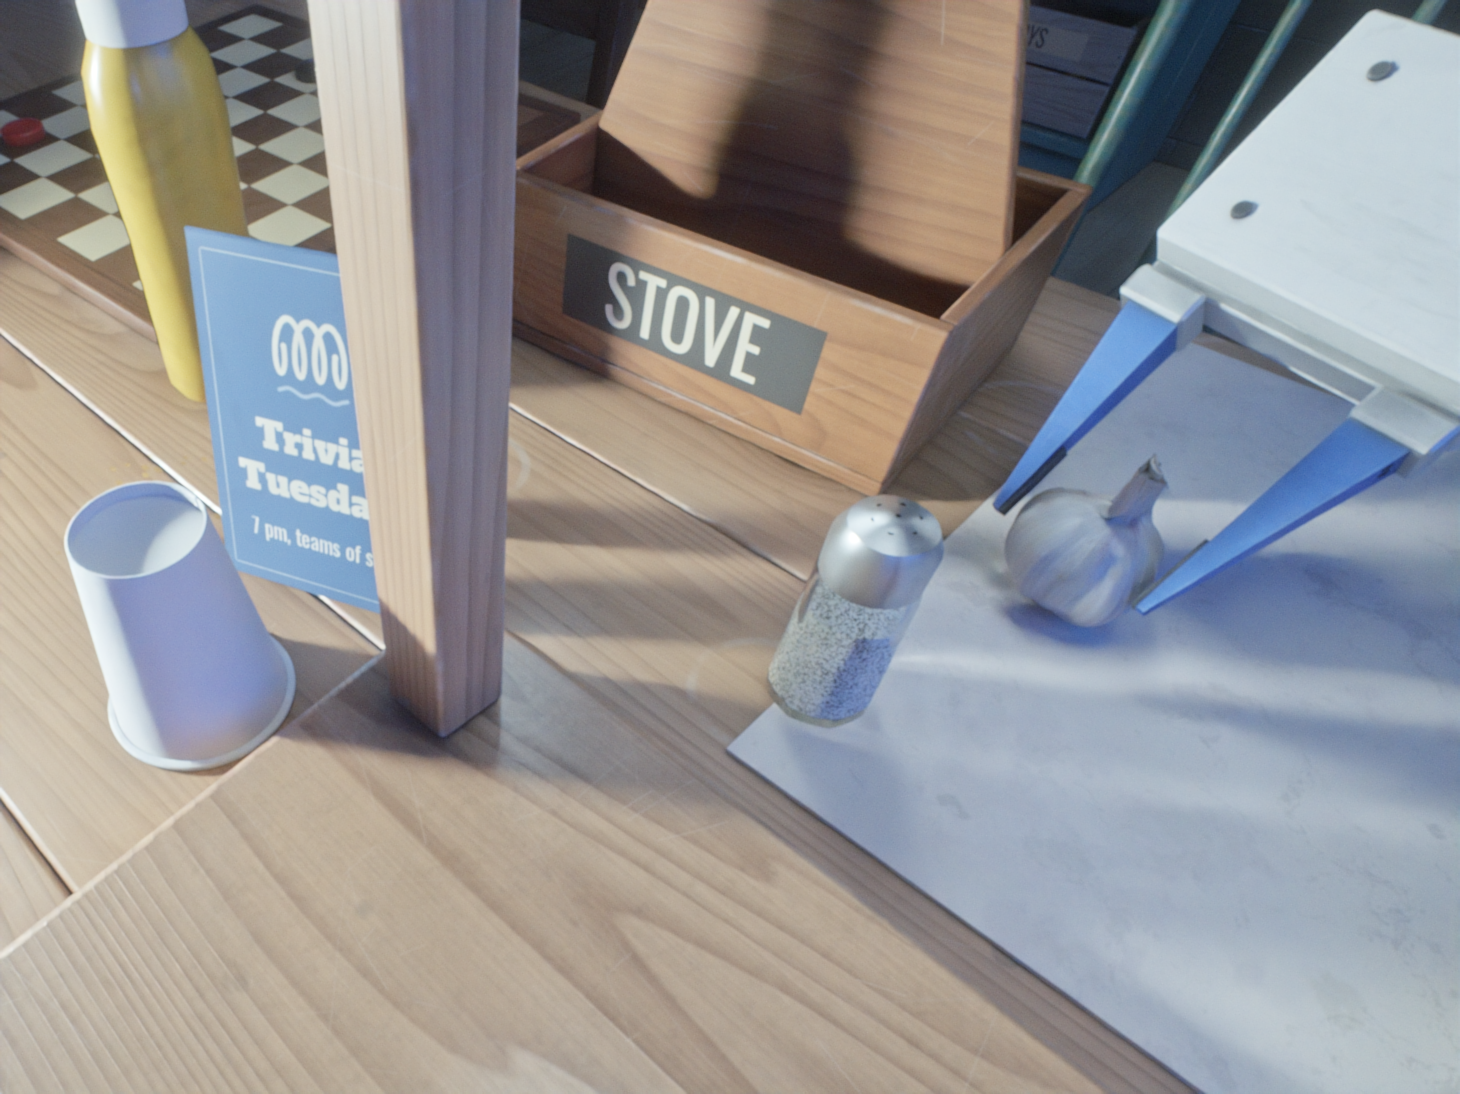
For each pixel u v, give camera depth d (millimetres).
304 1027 276
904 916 319
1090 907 315
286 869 307
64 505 461
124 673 333
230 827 317
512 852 307
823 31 398
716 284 425
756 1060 265
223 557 325
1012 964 307
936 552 296
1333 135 313
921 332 377
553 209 459
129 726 361
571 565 423
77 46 822
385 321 221
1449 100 297
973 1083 259
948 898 319
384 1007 278
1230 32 1957
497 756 329
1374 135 307
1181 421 461
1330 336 319
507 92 191
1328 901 313
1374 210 305
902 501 305
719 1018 273
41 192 632
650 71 458
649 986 279
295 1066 269
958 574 407
